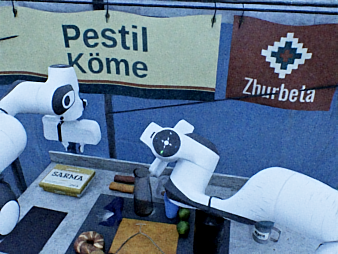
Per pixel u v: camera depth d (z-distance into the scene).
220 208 0.679
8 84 1.673
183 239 1.175
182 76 1.447
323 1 1.181
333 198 0.538
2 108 0.826
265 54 1.305
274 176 0.609
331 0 1.176
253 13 1.299
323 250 0.539
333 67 1.282
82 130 1.060
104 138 1.832
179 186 0.760
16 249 1.156
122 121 1.753
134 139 1.795
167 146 0.741
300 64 1.306
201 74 1.414
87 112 1.789
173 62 1.422
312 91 1.350
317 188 0.560
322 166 1.635
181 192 0.753
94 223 1.240
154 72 1.464
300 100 1.371
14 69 1.627
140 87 1.499
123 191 1.419
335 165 1.613
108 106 1.615
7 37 1.530
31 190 1.442
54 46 1.492
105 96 1.587
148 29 1.358
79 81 1.552
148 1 1.363
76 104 1.013
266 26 1.249
